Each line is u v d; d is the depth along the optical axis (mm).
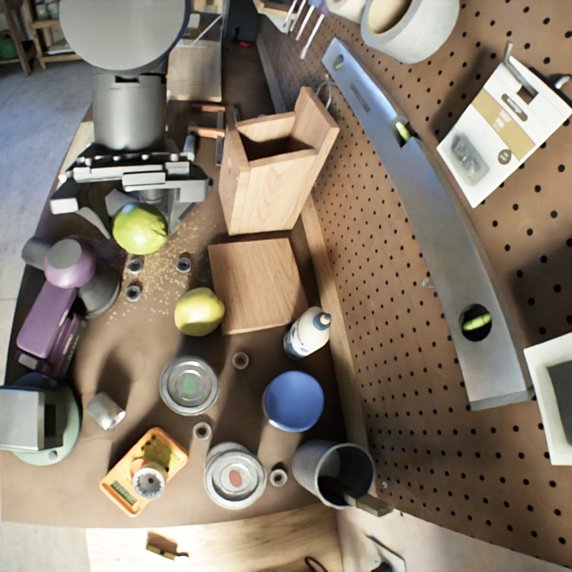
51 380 380
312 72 572
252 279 565
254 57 1121
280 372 511
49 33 2046
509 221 194
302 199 573
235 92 919
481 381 195
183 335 500
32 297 449
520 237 185
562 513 118
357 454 390
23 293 446
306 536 505
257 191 513
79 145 577
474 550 202
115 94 149
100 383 421
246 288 553
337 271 514
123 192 592
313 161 477
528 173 171
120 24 87
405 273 335
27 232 1369
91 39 86
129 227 259
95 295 442
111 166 160
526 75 134
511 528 153
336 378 525
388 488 336
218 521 363
